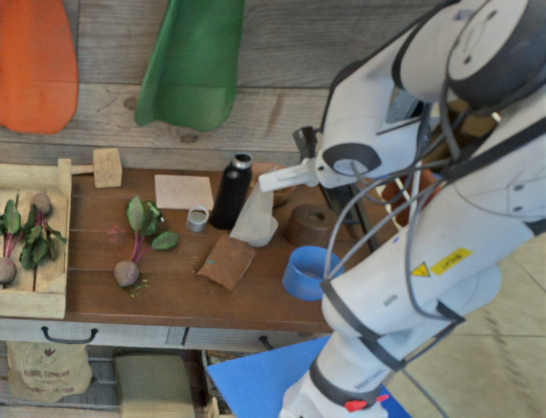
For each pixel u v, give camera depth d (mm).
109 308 1283
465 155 748
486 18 646
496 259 743
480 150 699
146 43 1398
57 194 1549
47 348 1701
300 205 1434
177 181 1611
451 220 723
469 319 2452
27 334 1385
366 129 1000
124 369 1921
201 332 1349
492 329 2415
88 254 1404
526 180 660
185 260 1395
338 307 832
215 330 1341
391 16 1357
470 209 703
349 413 1011
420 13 1357
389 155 1030
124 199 1556
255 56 1414
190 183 1605
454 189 717
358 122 1003
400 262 787
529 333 2402
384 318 816
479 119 1984
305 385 1061
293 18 1351
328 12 1344
